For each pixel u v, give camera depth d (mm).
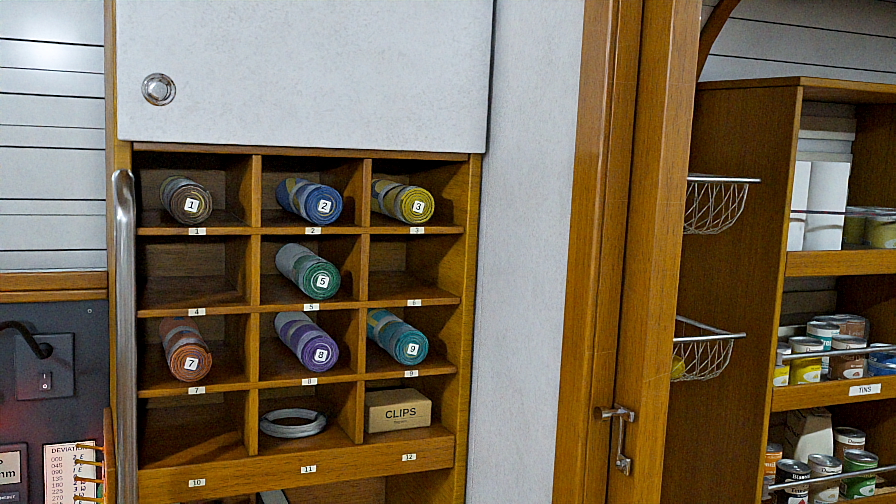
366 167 1097
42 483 1411
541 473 1017
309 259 1138
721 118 1901
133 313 944
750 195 1821
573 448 929
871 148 2204
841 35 2196
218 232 1032
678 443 2057
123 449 959
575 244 919
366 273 1119
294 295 1140
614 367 918
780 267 1749
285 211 1260
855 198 2253
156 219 1083
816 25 2157
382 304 1133
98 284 1389
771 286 1768
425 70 1081
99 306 1406
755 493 1820
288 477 1112
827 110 2215
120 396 951
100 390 1426
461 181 1173
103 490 1178
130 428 958
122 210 923
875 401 2204
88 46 1495
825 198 1899
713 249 1932
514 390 1079
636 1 860
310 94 1027
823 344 2079
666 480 2103
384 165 1349
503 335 1106
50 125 1488
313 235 1319
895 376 1942
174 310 1025
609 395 920
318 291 1115
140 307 1024
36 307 1367
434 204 1165
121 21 931
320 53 1024
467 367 1191
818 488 1978
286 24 1003
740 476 1861
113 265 1055
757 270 1805
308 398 1338
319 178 1309
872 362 2034
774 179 1756
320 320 1316
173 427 1184
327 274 1116
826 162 1889
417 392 1265
